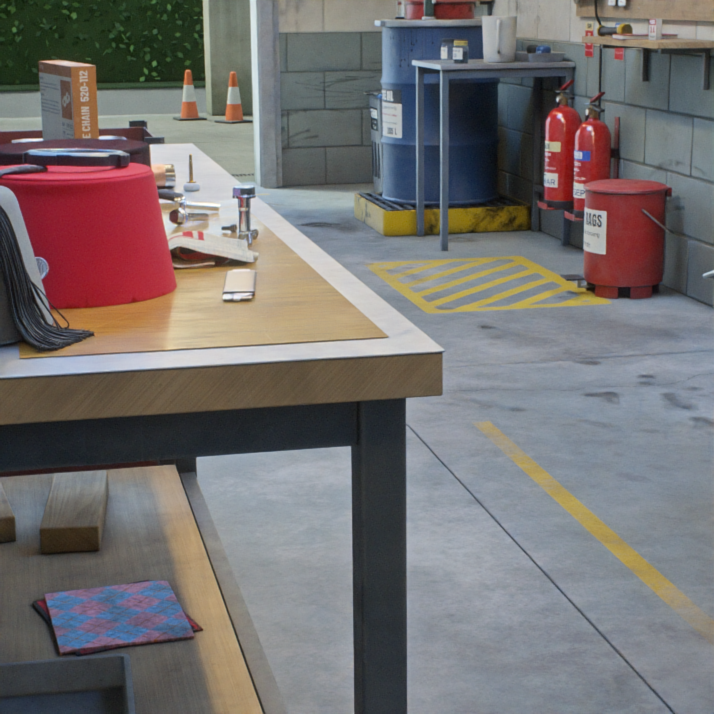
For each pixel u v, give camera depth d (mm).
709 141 5642
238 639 2230
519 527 3397
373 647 1328
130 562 2482
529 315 5604
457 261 6732
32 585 2390
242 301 1434
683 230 5910
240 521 3453
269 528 3406
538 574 3123
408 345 1256
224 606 2301
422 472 3791
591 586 3058
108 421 1239
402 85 7471
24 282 1264
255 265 1622
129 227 1428
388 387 1236
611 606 2958
